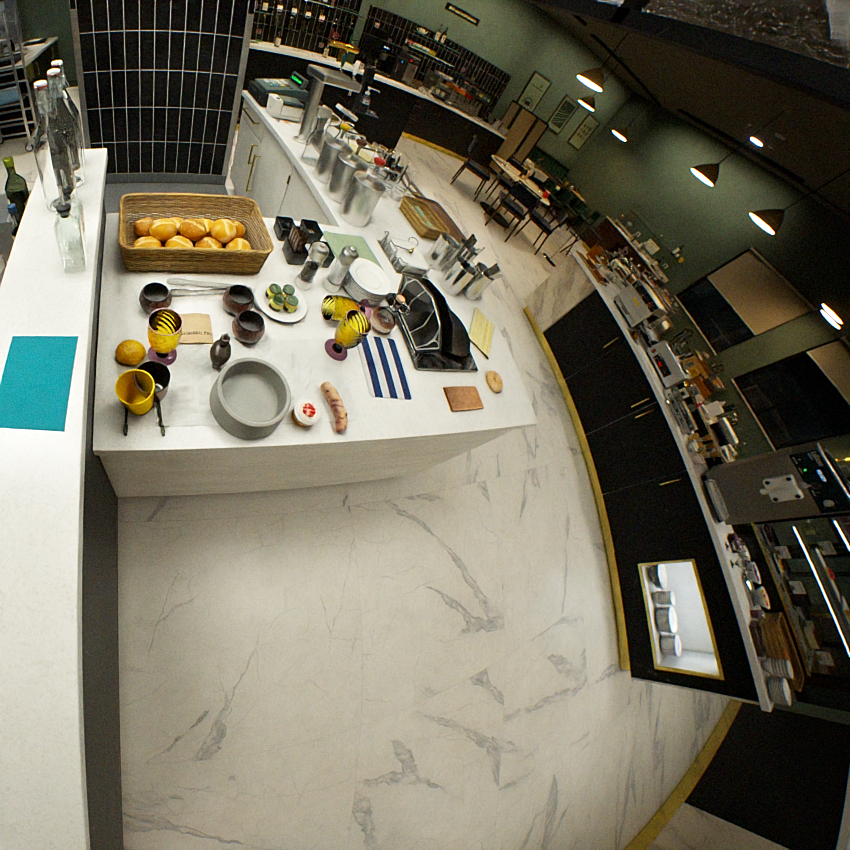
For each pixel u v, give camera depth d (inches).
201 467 40.01
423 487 61.27
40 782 11.54
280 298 35.25
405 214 46.96
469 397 31.44
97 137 89.84
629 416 41.86
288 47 130.09
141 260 36.92
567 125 97.70
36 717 13.46
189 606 54.15
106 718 29.24
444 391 32.10
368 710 42.24
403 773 33.55
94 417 31.37
